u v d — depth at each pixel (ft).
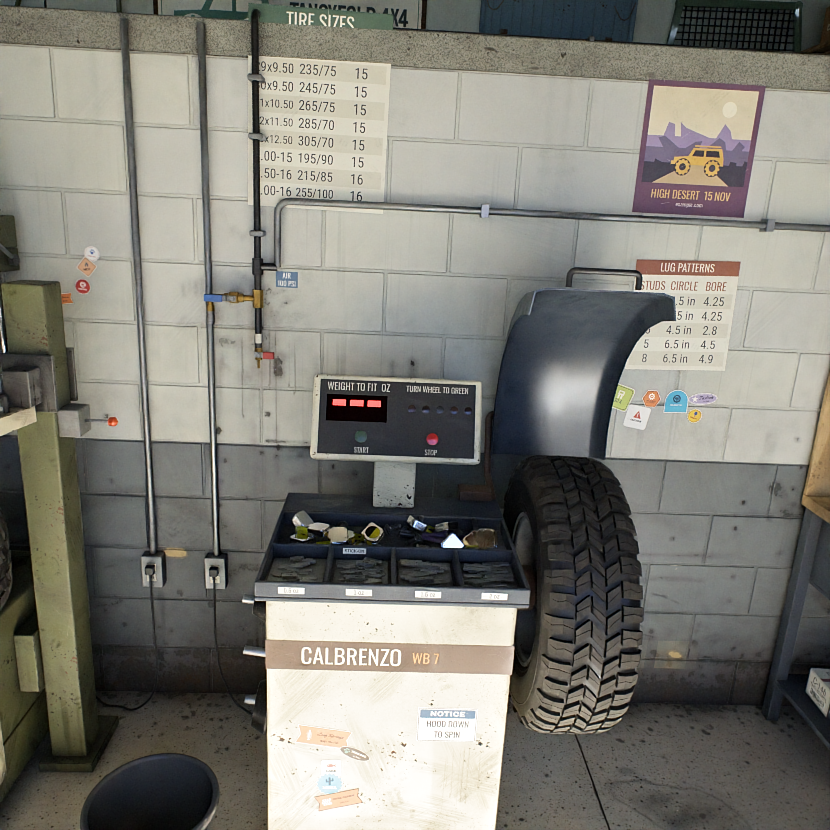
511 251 7.350
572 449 7.832
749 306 7.596
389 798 5.961
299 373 7.646
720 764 7.974
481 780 5.937
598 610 5.183
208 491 7.986
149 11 19.266
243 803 7.128
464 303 7.487
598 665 5.211
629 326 6.891
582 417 7.749
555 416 7.737
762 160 7.184
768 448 8.037
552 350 7.264
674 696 8.922
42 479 6.615
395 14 19.414
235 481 7.962
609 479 5.841
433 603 5.354
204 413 7.738
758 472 8.110
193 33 6.705
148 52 6.760
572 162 7.132
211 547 8.177
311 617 5.468
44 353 6.292
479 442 6.503
